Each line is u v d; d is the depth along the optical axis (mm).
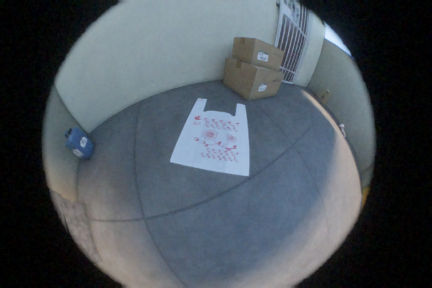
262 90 542
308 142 399
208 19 267
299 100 737
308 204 211
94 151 336
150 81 525
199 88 653
